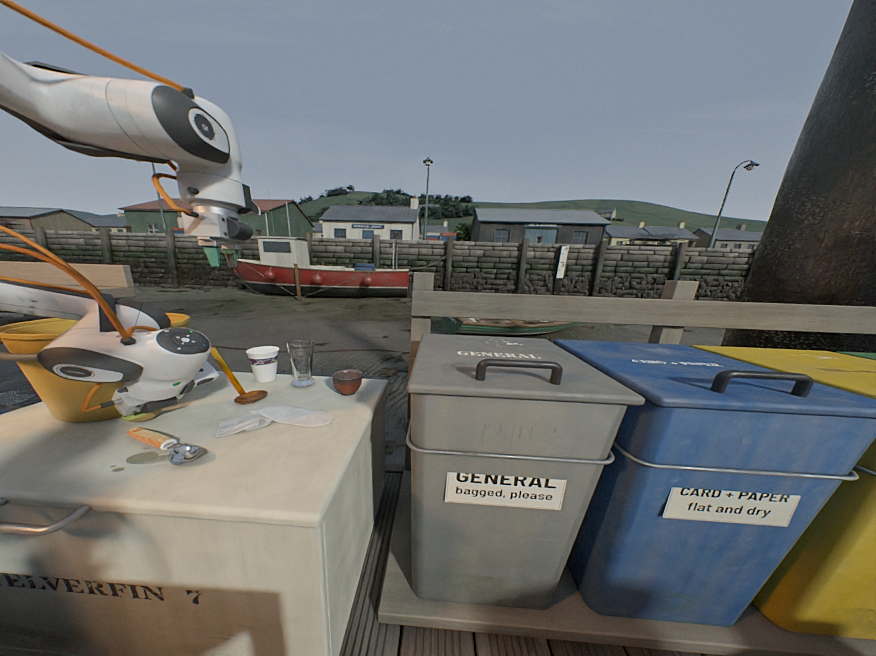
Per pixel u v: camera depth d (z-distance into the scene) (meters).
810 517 0.453
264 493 0.383
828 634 0.538
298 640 0.434
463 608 0.567
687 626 0.550
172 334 0.431
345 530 0.494
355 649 0.522
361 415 0.602
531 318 0.793
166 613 0.435
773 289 1.081
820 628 0.534
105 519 0.386
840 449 0.410
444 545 0.523
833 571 0.488
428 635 0.546
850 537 0.465
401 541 0.705
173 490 0.383
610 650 0.533
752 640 0.531
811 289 0.994
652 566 0.508
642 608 0.546
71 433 0.504
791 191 1.050
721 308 0.755
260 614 0.422
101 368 0.379
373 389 0.739
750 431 0.409
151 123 0.307
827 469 0.422
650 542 0.490
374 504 0.770
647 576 0.517
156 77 0.326
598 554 0.537
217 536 0.382
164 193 0.365
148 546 0.395
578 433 0.428
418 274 0.796
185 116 0.320
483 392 0.406
